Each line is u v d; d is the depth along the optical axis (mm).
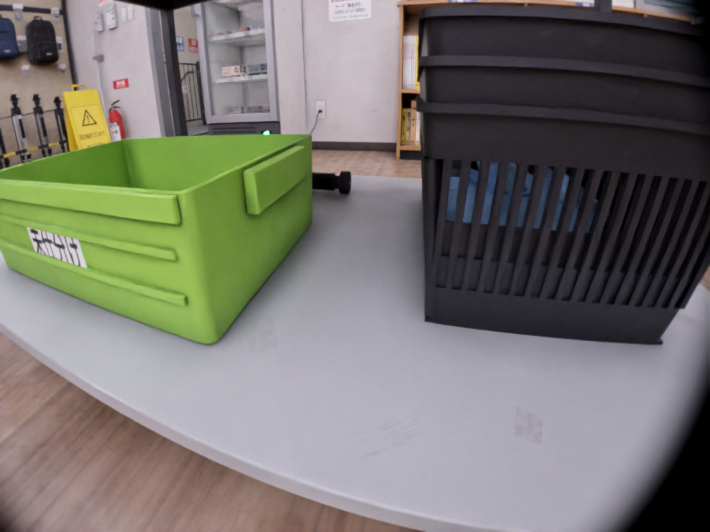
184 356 256
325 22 1993
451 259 249
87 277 299
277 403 213
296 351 260
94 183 546
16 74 2330
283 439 187
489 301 253
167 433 199
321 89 2155
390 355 250
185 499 295
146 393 218
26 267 360
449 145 213
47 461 311
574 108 177
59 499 272
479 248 243
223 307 273
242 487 311
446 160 218
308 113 2245
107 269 278
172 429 194
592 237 202
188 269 235
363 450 178
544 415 181
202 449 188
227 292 277
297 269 386
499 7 169
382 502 148
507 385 209
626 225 192
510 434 174
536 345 241
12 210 320
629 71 152
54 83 2706
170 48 839
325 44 2042
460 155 214
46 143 2532
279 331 284
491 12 171
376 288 341
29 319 292
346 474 164
